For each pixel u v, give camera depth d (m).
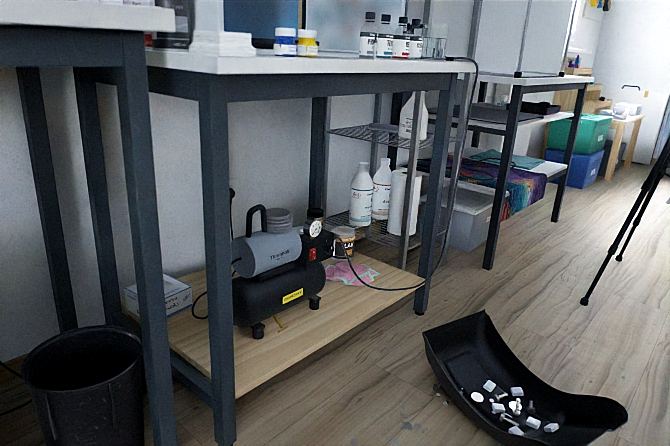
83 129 1.105
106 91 1.181
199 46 0.731
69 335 0.935
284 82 0.868
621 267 2.031
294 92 0.893
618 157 3.723
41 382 0.890
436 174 1.413
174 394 1.169
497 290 1.776
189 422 1.086
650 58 4.016
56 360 0.922
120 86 0.703
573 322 1.586
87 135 1.103
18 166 1.077
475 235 2.100
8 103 1.030
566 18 1.995
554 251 2.162
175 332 1.175
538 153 3.797
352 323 1.261
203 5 0.824
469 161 2.376
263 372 1.051
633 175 3.713
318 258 1.251
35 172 1.050
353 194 1.844
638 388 1.278
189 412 1.115
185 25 0.807
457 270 1.922
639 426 1.142
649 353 1.436
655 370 1.357
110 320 1.272
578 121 2.354
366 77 1.040
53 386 0.922
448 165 2.266
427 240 1.487
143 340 0.860
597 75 4.309
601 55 4.252
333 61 0.872
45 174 1.056
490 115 2.023
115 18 0.607
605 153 3.556
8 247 1.105
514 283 1.838
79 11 0.574
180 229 1.452
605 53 4.228
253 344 1.146
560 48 2.037
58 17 0.558
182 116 1.357
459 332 1.293
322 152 1.736
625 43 4.110
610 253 1.650
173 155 1.368
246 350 1.123
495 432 1.044
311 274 1.261
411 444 1.059
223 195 0.826
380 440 1.066
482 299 1.705
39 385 0.883
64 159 1.148
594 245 2.258
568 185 3.269
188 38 0.820
